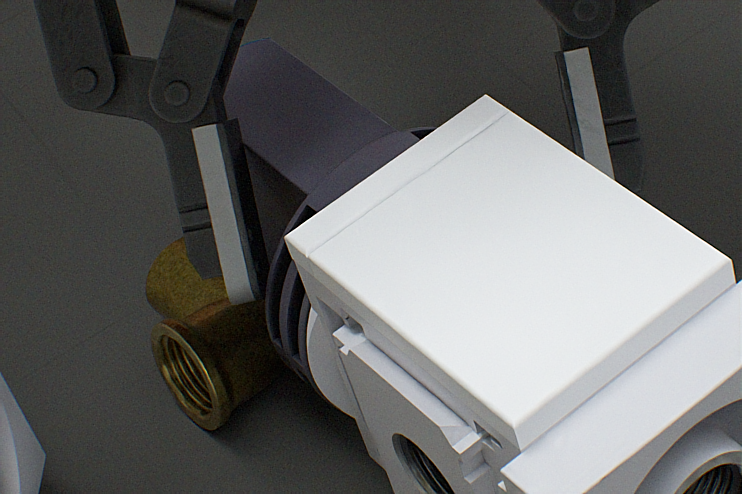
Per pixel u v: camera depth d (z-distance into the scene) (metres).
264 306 0.470
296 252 0.411
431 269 0.396
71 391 0.494
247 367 0.464
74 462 0.477
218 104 0.437
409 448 0.417
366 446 0.455
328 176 0.433
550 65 0.539
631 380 0.375
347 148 0.440
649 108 0.519
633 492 0.369
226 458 0.468
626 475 0.365
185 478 0.466
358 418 0.446
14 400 0.456
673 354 0.377
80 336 0.506
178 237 0.524
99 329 0.507
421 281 0.394
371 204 0.412
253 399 0.479
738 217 0.485
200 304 0.477
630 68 0.531
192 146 0.433
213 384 0.457
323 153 0.441
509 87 0.537
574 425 0.371
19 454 0.454
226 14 0.422
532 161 0.411
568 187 0.403
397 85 0.547
